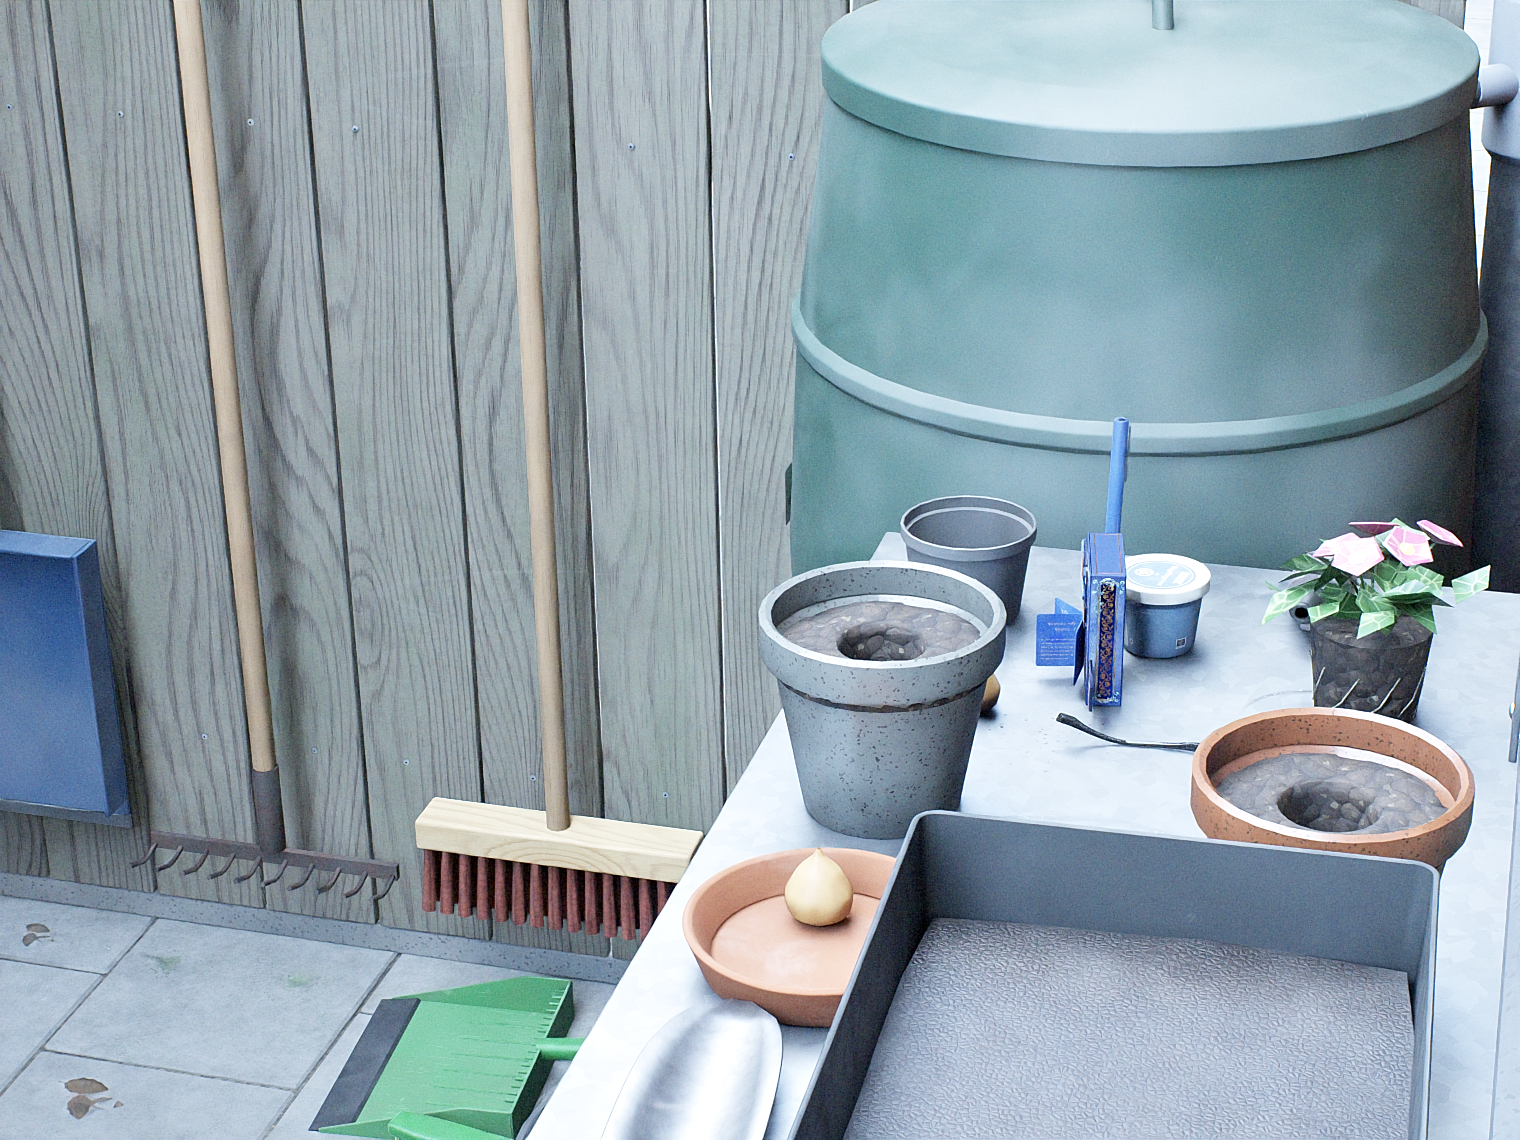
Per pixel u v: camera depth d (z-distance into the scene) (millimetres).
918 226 2031
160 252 2833
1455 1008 1461
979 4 2188
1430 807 1441
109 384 2915
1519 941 1091
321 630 2967
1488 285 2423
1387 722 1485
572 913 2900
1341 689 1727
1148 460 2003
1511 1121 984
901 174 2035
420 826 2908
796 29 2552
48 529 3011
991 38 2089
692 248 2670
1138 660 1837
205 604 2995
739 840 1632
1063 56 2037
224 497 2943
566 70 2631
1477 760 1706
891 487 2107
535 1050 2860
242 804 3091
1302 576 1860
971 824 1355
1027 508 2039
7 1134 2825
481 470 2833
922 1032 1282
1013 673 1823
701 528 2791
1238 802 1454
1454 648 1846
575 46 2619
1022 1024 1285
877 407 2091
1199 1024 1281
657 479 2782
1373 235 1996
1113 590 1744
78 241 2856
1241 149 1931
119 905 3204
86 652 2929
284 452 2889
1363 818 1463
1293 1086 1236
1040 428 2008
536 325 2655
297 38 2694
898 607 1677
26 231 2866
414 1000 3020
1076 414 2001
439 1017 2995
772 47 2565
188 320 2857
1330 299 1990
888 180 2049
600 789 2955
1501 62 2338
